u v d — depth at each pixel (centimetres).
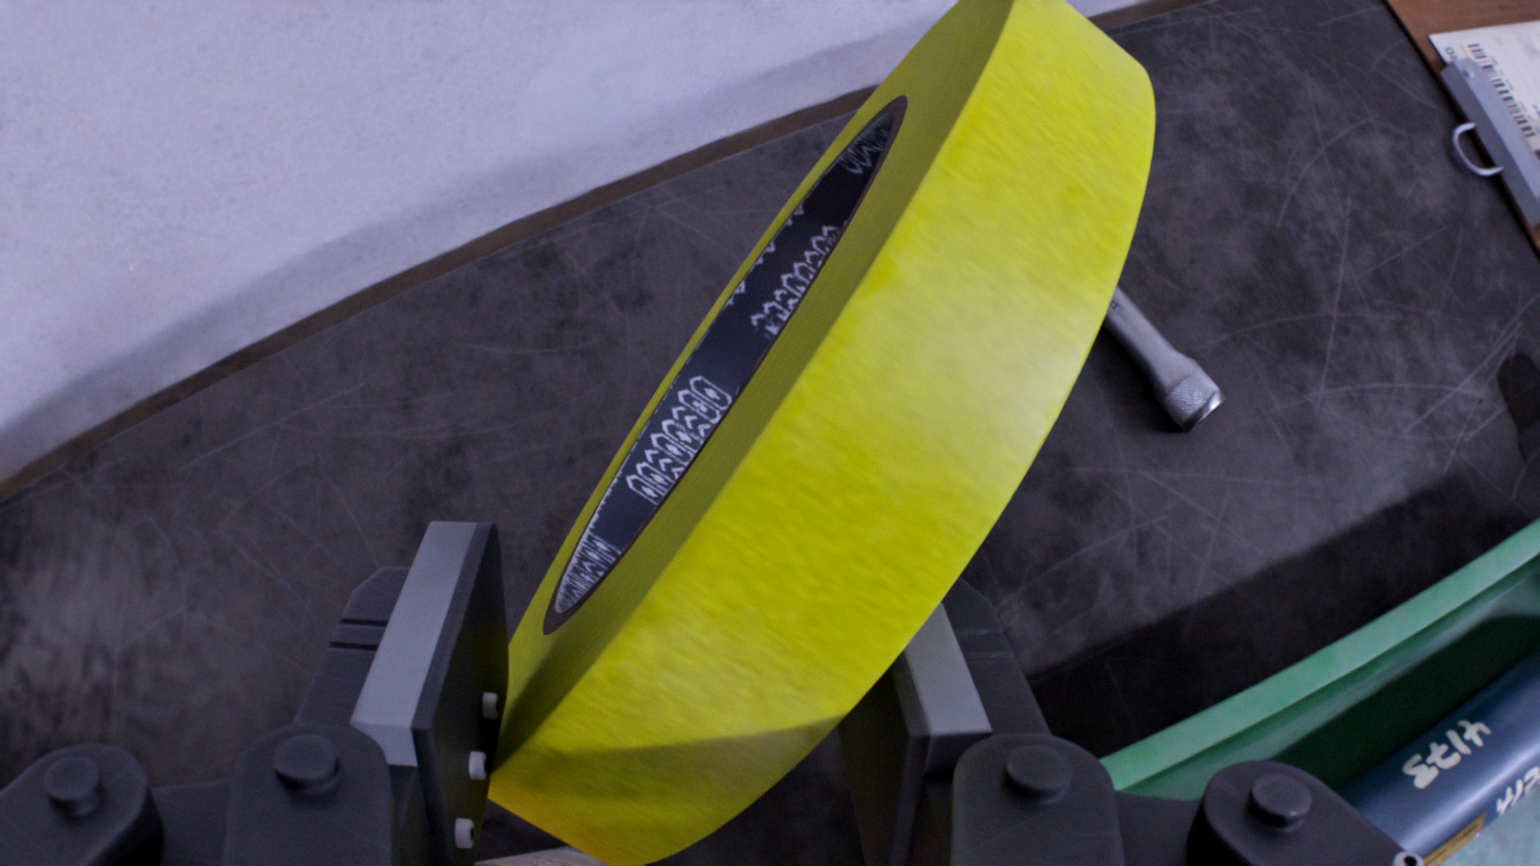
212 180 38.9
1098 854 6.6
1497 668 36.3
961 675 8.7
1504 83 46.2
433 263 51.9
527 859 27.2
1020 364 8.2
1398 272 42.8
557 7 39.7
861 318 7.9
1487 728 31.4
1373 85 46.4
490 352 42.9
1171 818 7.6
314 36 35.0
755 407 8.8
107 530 40.9
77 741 37.8
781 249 17.2
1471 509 39.0
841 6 46.9
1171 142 45.2
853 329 7.9
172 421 42.5
